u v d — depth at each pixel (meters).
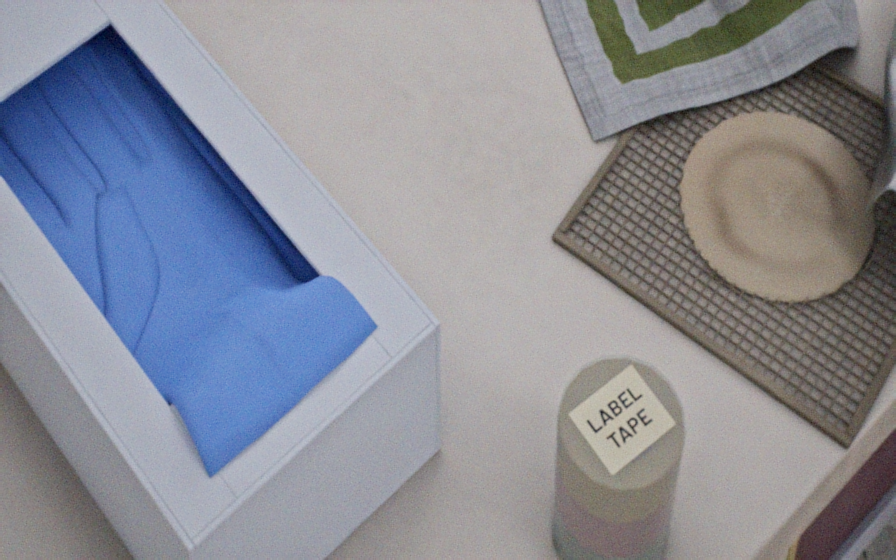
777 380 0.700
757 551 0.657
